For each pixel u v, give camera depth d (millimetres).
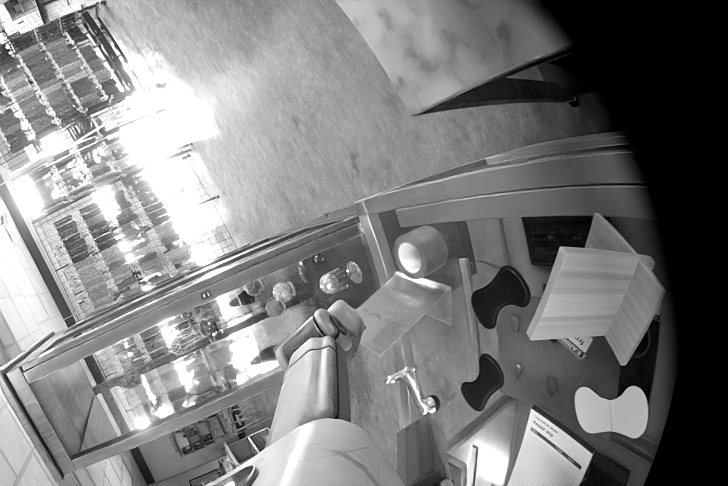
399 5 126
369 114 884
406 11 125
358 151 1092
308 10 732
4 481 3056
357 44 671
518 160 164
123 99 2938
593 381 135
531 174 100
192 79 2105
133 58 2818
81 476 4766
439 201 244
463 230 718
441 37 113
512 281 171
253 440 5267
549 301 88
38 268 8297
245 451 5333
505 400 428
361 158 1101
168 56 2157
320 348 61
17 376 1013
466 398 296
